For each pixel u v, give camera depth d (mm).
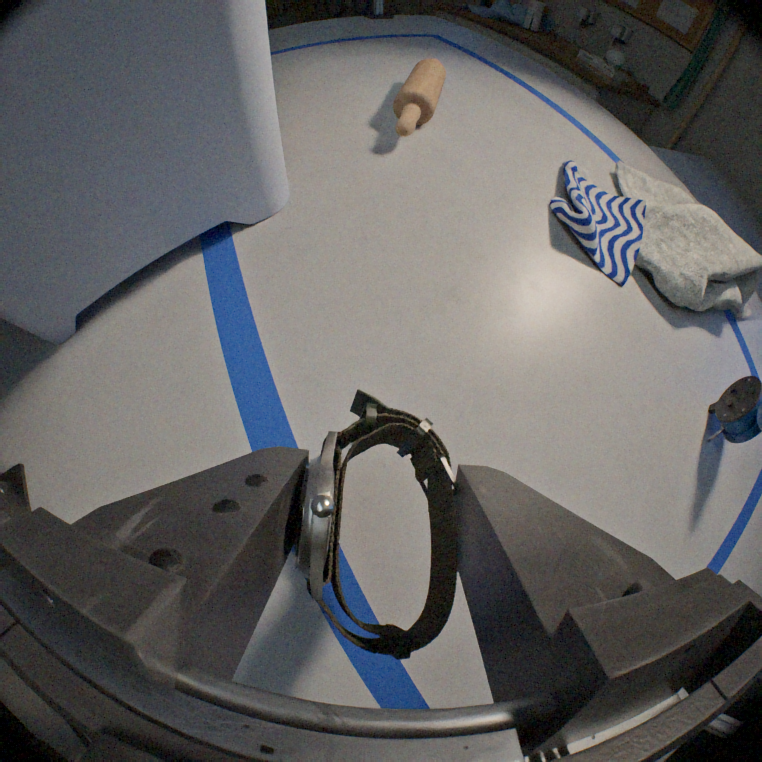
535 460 167
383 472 165
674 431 171
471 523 76
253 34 90
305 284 199
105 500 151
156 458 162
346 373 181
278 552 70
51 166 82
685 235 189
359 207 222
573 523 61
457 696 119
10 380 172
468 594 66
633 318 200
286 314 192
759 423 112
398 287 200
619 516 154
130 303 195
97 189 114
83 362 180
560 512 67
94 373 177
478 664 127
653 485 159
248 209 199
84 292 165
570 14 550
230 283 199
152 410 171
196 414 172
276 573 68
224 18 73
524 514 67
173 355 183
